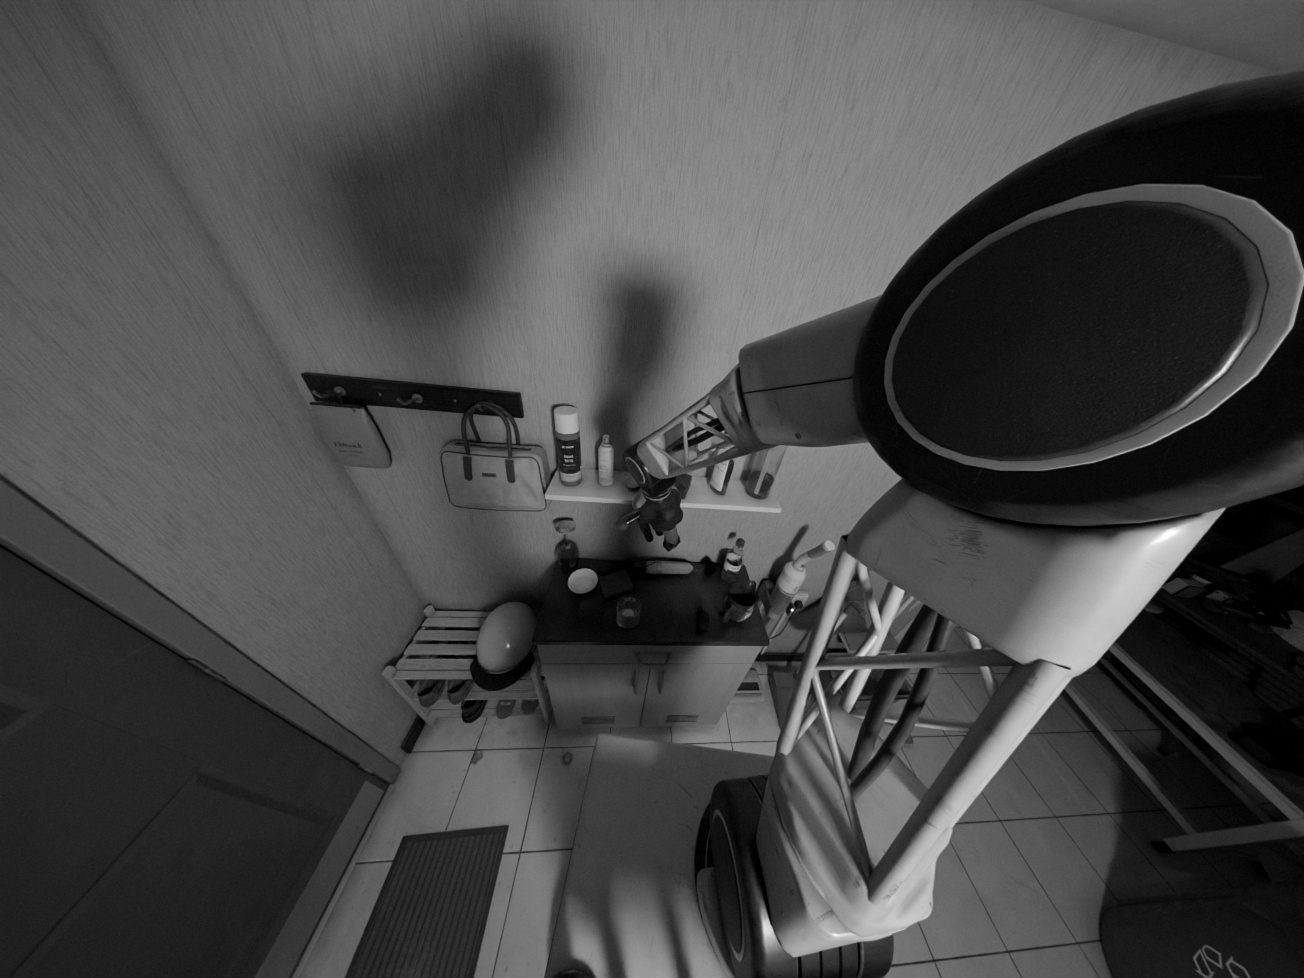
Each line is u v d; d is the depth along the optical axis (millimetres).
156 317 562
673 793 418
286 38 492
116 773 555
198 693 655
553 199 618
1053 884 1227
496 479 862
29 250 443
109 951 561
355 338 743
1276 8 467
